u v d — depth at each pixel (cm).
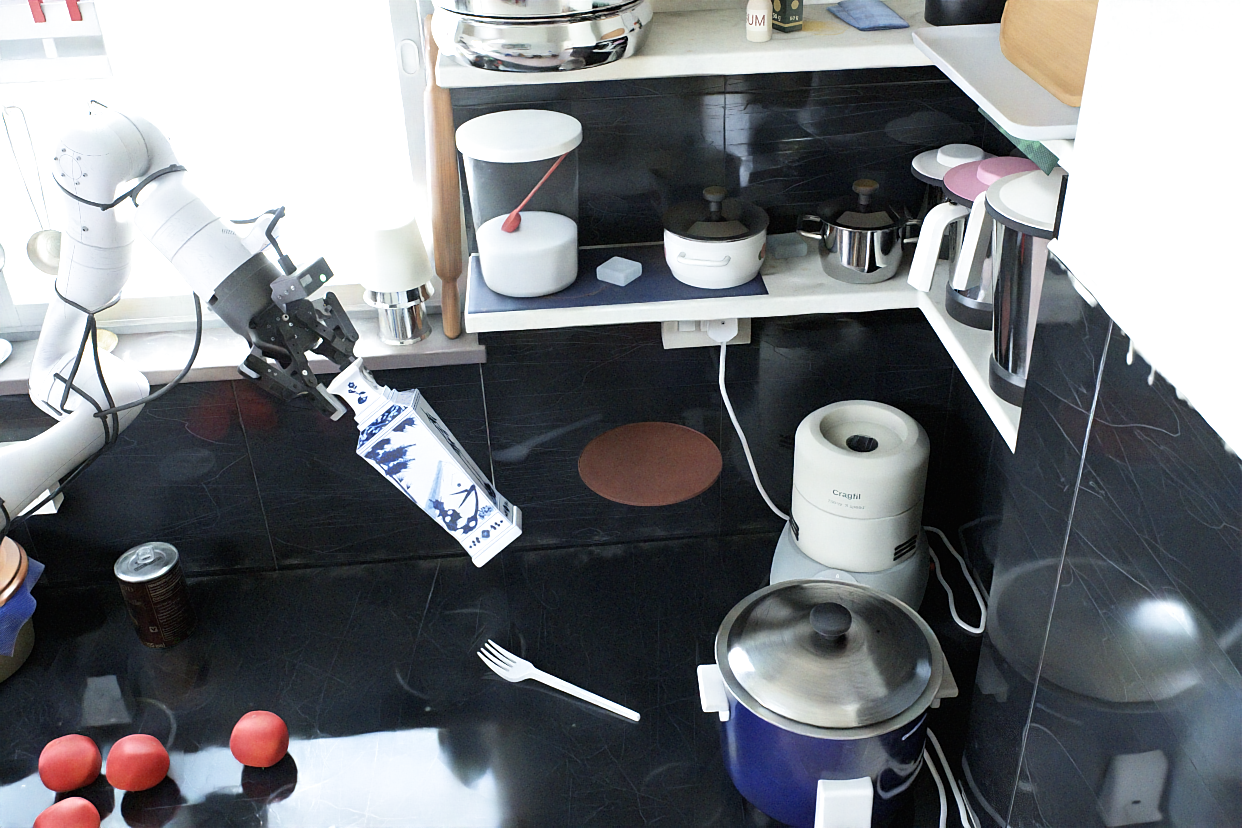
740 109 135.3
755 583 158.3
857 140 138.5
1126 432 83.9
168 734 138.5
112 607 157.8
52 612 157.3
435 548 164.3
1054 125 90.3
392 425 117.1
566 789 130.1
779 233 143.8
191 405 149.1
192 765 134.4
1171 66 75.0
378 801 129.4
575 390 152.9
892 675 116.0
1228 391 71.2
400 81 140.0
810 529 147.1
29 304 150.6
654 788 129.9
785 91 134.6
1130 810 87.4
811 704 113.6
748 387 155.0
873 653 117.7
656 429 147.9
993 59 109.3
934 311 126.6
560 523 163.9
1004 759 113.1
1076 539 93.5
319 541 161.8
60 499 153.4
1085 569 92.2
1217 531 72.9
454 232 143.3
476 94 131.7
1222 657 73.3
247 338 116.1
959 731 135.5
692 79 133.0
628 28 111.4
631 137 135.9
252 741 130.5
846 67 116.6
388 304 144.9
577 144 124.3
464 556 164.8
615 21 110.3
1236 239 69.2
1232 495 71.0
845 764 114.6
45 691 145.0
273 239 110.7
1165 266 77.5
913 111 137.2
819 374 154.9
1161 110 76.6
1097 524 89.6
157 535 159.0
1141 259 80.6
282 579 161.7
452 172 140.5
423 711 140.4
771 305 129.8
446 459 119.0
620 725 137.7
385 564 163.8
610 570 161.4
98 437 129.9
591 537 165.7
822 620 118.0
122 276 122.3
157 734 138.5
